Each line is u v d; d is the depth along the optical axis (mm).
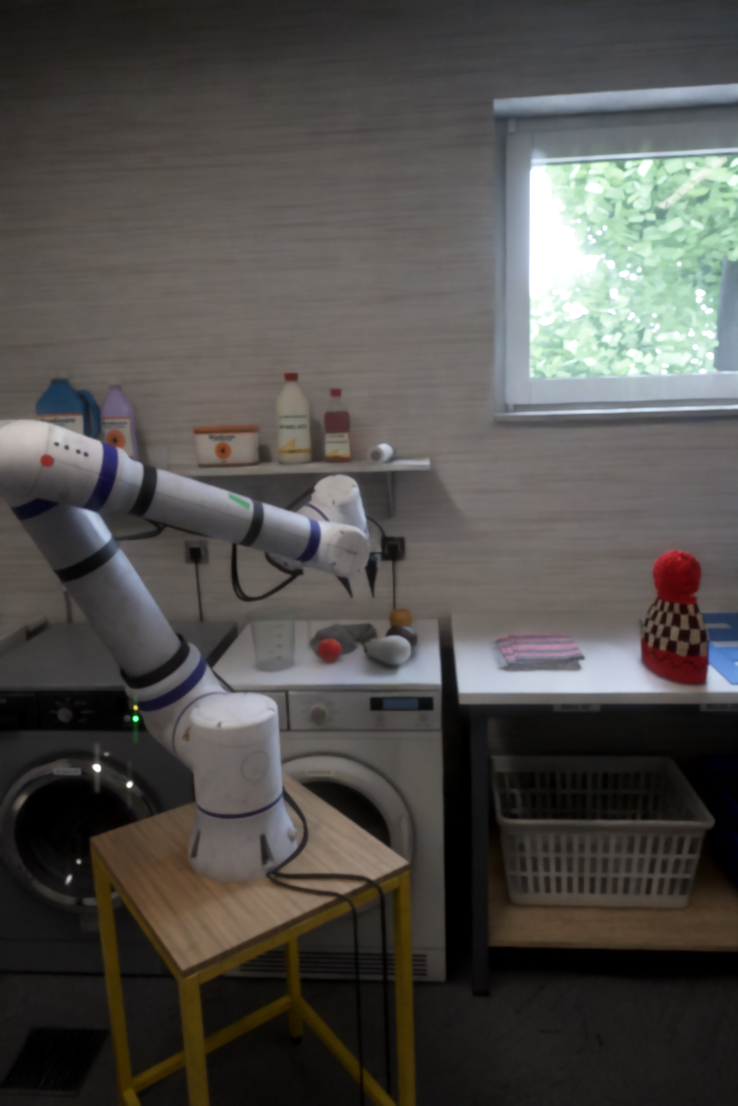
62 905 2016
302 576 2502
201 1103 1198
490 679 1878
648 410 2287
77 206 2325
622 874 2053
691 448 2333
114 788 1938
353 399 2378
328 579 2497
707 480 2348
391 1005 1982
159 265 2342
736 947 1933
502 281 2429
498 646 2097
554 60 2154
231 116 2244
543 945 1972
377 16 2164
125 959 2093
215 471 2198
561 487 2385
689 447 2333
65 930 2086
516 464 2381
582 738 2541
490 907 2107
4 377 2445
